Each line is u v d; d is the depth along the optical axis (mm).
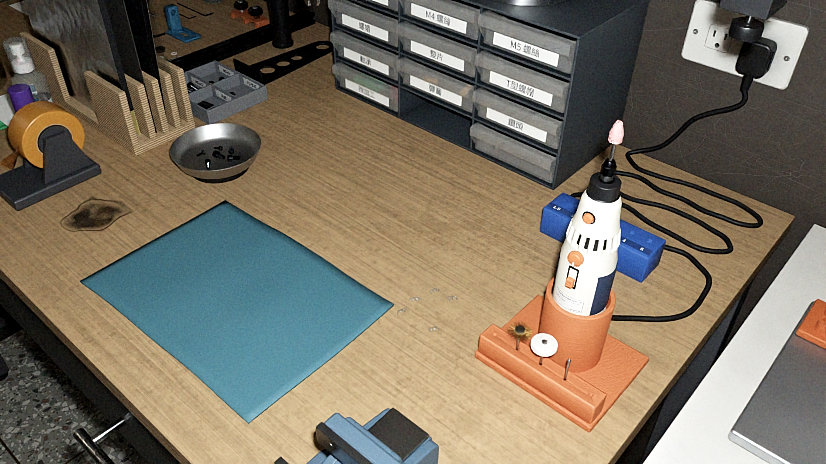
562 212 747
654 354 640
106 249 744
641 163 885
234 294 689
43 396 1521
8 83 1029
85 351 635
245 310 671
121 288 695
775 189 817
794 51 726
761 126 793
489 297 695
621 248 708
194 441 563
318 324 660
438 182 847
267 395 596
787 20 724
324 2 1196
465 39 820
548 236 770
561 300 579
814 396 586
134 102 871
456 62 845
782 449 546
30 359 1600
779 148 791
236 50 1110
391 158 886
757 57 733
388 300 690
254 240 753
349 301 685
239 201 812
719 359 636
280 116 964
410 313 676
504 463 551
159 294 688
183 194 822
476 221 789
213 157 863
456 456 555
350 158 885
